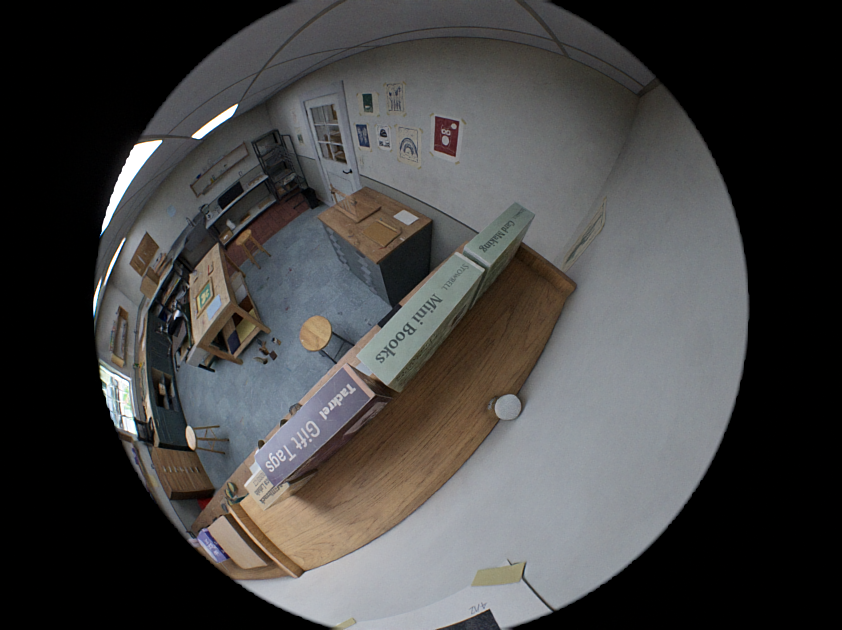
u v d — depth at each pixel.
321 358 2.075
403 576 0.078
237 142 1.976
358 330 2.231
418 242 1.852
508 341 0.386
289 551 0.141
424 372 0.361
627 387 0.098
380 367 0.218
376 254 1.586
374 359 0.222
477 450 0.294
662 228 0.109
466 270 0.276
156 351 1.324
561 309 0.418
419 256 2.047
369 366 0.218
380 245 1.629
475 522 0.125
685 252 0.063
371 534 0.209
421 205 1.755
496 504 0.131
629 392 0.092
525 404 0.278
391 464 0.284
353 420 0.207
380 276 1.778
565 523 0.053
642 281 0.139
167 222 1.467
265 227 3.148
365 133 1.426
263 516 0.182
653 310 0.104
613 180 0.430
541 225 1.079
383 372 0.216
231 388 1.804
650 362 0.083
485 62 0.465
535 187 0.927
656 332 0.089
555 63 0.263
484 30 0.217
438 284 0.266
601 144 0.460
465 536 0.111
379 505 0.244
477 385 0.349
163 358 1.481
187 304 1.454
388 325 0.240
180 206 1.626
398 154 1.428
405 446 0.300
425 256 2.153
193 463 0.930
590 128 0.441
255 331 2.001
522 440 0.202
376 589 0.058
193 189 1.696
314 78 1.000
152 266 1.437
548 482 0.105
